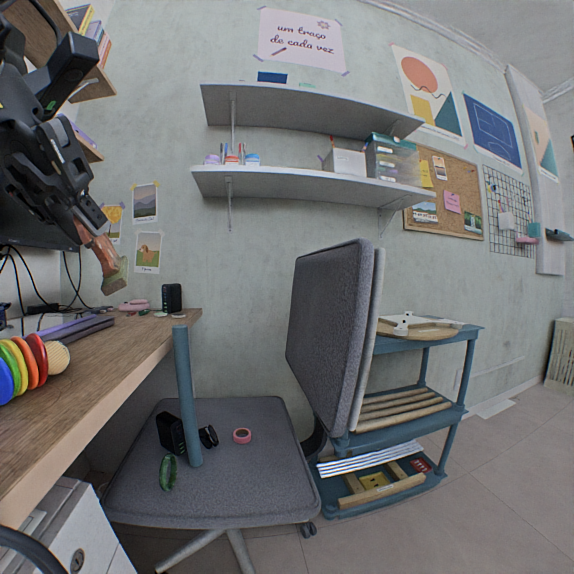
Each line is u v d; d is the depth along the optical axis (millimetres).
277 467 400
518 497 458
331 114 674
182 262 767
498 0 522
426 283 910
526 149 985
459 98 891
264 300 815
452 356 969
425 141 869
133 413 712
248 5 700
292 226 811
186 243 764
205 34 693
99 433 696
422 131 864
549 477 468
